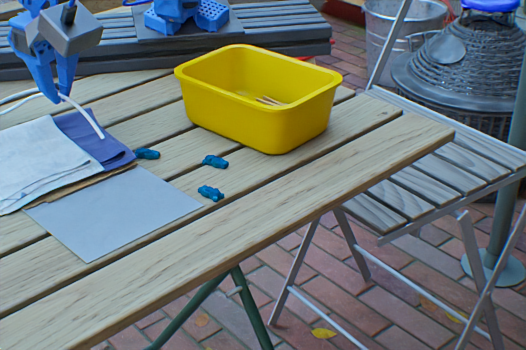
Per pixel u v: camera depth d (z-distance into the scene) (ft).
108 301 1.861
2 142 2.488
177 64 3.160
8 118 2.786
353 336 4.963
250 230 2.112
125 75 3.114
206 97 2.558
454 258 5.688
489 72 5.872
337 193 2.270
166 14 3.000
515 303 5.201
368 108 2.778
